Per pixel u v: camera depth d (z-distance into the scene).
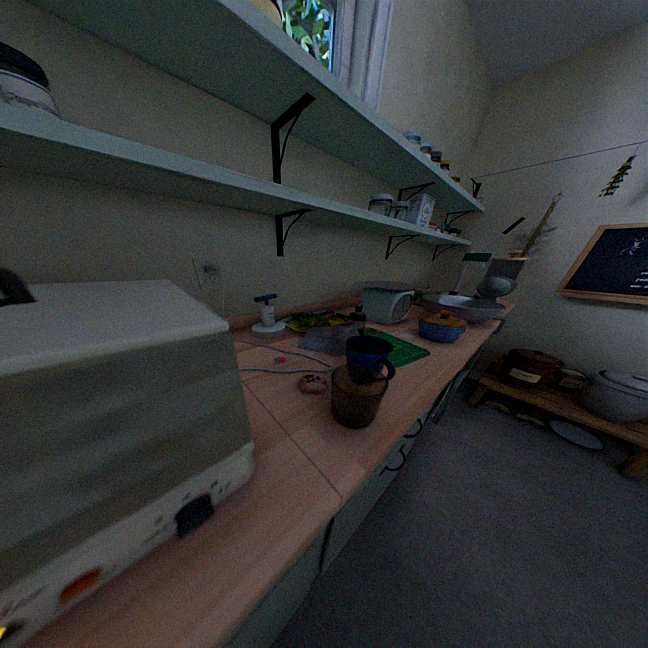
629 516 0.751
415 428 0.540
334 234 0.774
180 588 0.145
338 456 0.245
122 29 0.292
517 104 1.054
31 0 0.261
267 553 0.163
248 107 0.438
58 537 0.119
